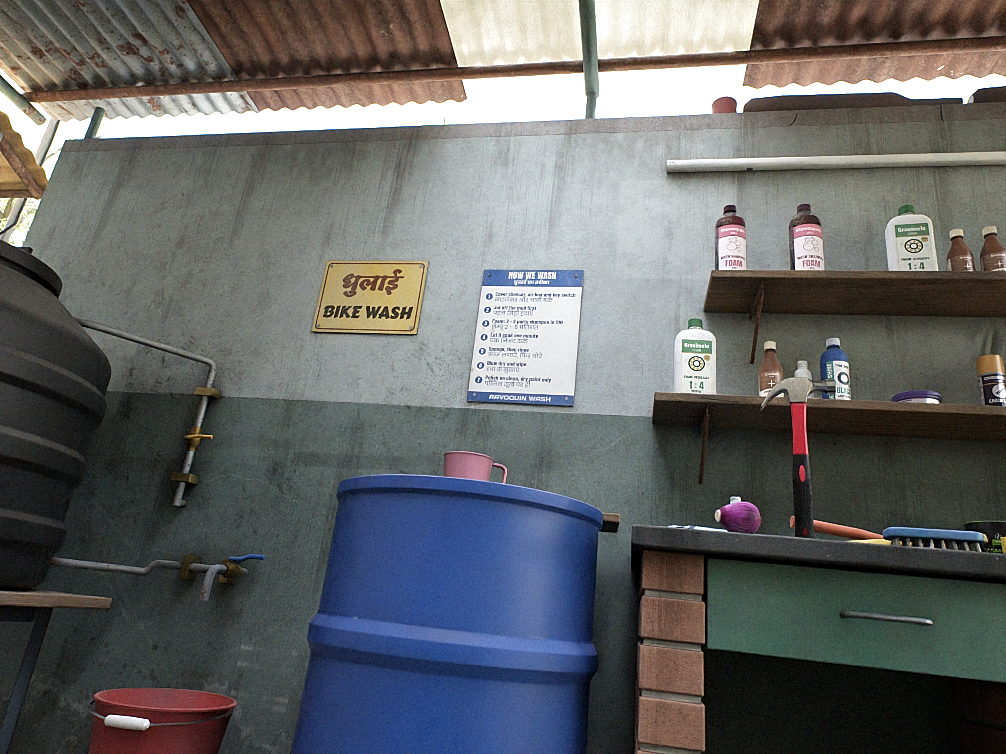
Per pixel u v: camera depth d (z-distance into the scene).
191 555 1.797
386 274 2.058
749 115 2.038
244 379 2.019
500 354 1.894
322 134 2.317
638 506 1.682
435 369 1.918
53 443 1.572
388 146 2.245
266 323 2.077
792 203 1.907
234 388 2.014
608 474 1.724
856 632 1.082
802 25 2.020
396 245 2.096
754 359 1.747
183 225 2.280
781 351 1.759
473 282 1.999
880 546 1.085
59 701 1.765
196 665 1.736
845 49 2.030
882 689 1.454
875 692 1.454
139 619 1.807
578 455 1.756
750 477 1.660
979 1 1.900
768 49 2.082
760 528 1.614
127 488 1.957
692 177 1.995
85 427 1.710
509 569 1.127
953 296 1.614
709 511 1.648
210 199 2.301
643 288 1.894
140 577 1.850
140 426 2.025
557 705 1.118
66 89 2.616
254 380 2.012
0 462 1.446
